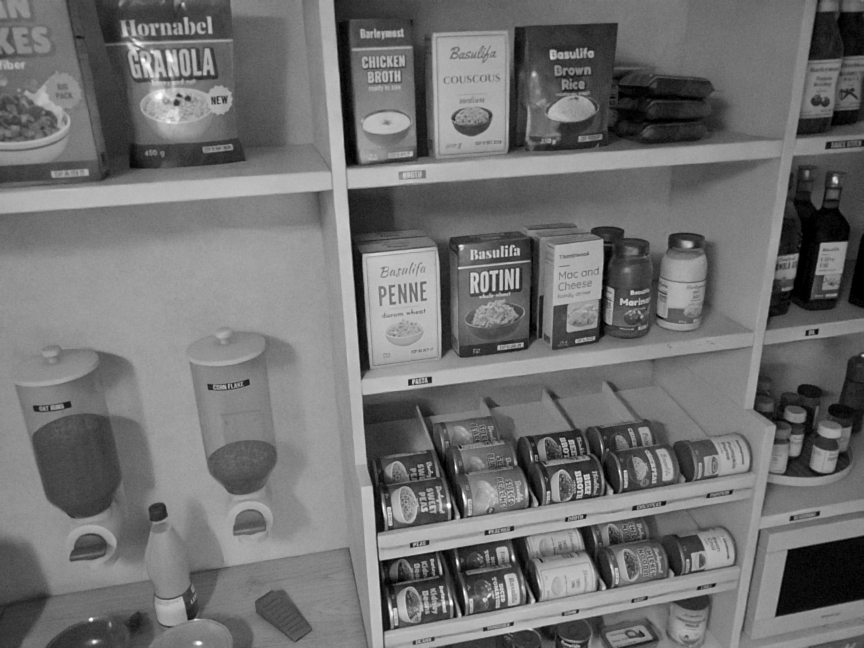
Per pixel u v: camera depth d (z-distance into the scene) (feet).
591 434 4.352
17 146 3.038
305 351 4.623
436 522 3.852
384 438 4.616
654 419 4.774
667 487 4.078
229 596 4.796
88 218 4.059
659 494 4.061
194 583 4.925
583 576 4.212
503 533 3.941
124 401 4.488
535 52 3.408
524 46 3.558
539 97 3.462
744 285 4.097
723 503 4.539
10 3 2.850
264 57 3.952
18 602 4.811
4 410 4.350
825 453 4.469
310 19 3.484
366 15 3.984
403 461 4.032
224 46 3.380
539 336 4.050
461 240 3.691
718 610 4.731
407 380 3.690
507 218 4.587
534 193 4.564
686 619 4.626
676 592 4.383
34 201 3.018
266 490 4.578
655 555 4.312
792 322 4.156
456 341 3.853
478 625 4.134
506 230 4.615
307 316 4.541
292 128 4.116
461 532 3.869
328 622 4.550
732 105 4.026
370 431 4.683
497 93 3.382
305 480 4.964
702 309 4.080
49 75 2.969
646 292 3.917
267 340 4.542
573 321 3.869
